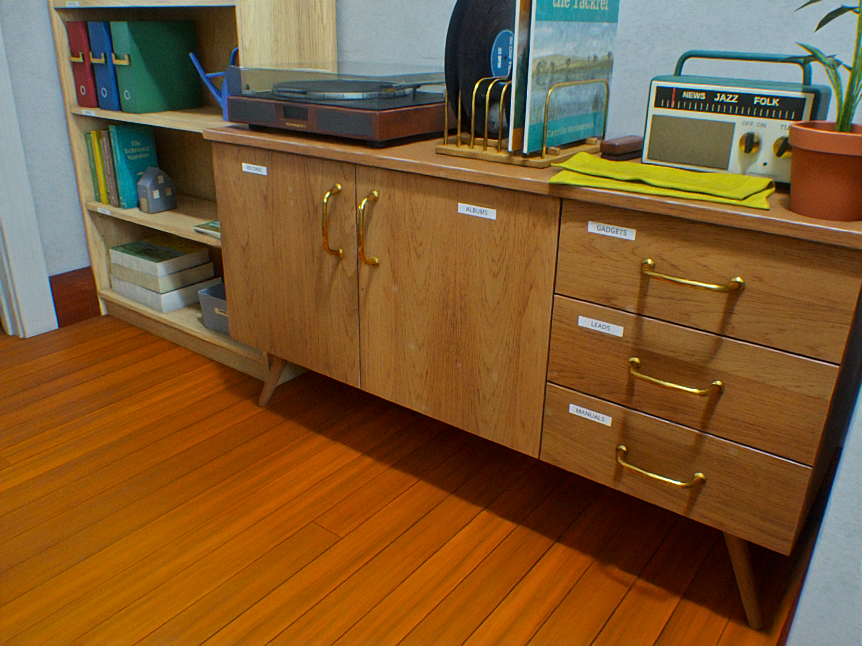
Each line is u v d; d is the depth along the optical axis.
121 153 2.120
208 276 2.310
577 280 1.138
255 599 1.243
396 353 1.431
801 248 0.926
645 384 1.122
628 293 1.092
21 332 2.220
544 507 1.494
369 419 1.811
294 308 1.578
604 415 1.184
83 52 2.039
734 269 0.986
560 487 1.559
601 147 1.261
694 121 1.125
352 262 1.427
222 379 1.995
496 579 1.298
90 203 2.249
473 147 1.283
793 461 1.019
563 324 1.178
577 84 1.239
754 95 1.060
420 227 1.296
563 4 1.159
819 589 0.734
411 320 1.379
